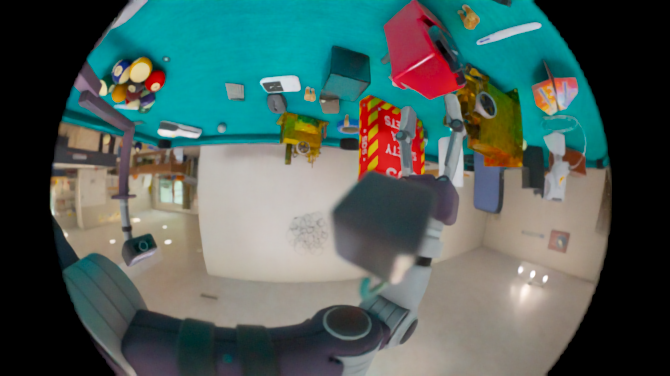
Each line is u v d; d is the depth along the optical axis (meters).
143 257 0.166
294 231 1.861
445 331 0.878
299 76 0.303
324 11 0.126
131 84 0.089
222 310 1.104
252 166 1.716
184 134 0.475
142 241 0.170
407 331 0.073
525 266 1.292
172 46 0.101
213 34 0.125
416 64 0.116
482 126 0.200
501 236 2.228
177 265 1.571
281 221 1.824
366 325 0.064
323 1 0.107
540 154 0.279
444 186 0.084
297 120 0.510
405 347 0.830
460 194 2.415
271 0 0.094
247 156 1.695
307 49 0.214
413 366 0.614
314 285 1.876
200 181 1.581
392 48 0.141
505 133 0.175
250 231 1.754
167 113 0.329
